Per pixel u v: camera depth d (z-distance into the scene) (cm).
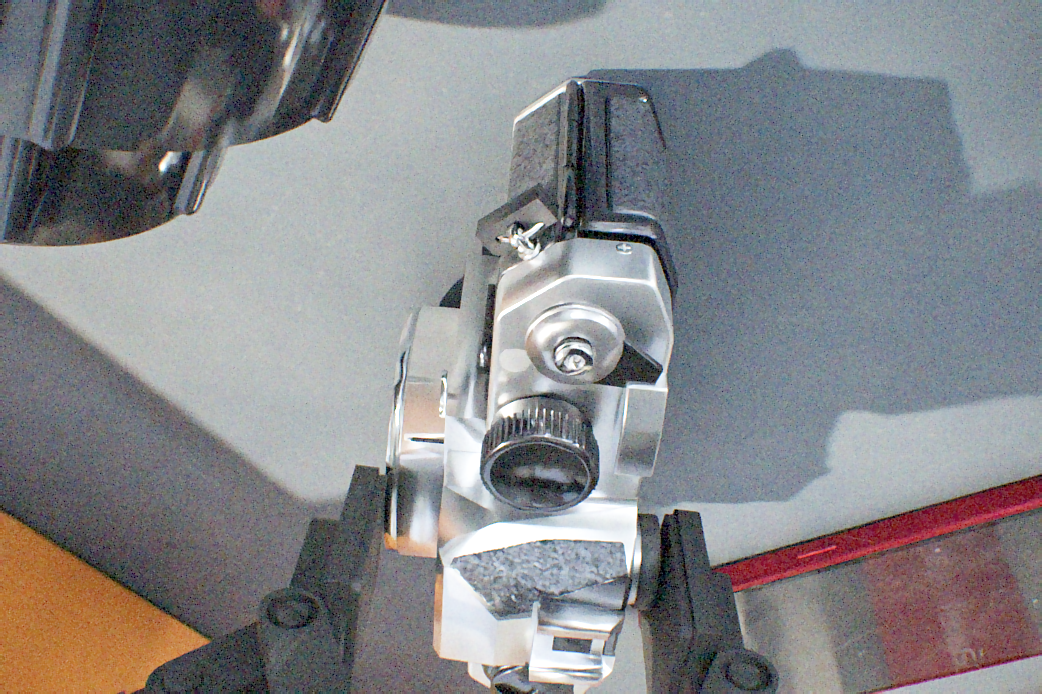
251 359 29.4
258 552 35.2
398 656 38.9
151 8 12.1
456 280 27.1
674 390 29.2
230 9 12.6
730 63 22.8
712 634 20.1
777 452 30.6
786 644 35.1
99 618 35.2
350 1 14.2
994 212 24.9
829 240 25.7
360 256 26.8
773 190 24.8
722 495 32.0
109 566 36.2
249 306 28.1
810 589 33.1
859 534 32.2
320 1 13.6
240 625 38.1
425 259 26.7
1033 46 22.1
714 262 26.3
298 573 21.2
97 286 27.9
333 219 26.1
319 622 19.3
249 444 31.7
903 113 23.3
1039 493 30.1
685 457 31.0
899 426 29.7
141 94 12.9
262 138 14.8
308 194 25.6
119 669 35.0
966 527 30.9
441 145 24.5
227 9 12.6
